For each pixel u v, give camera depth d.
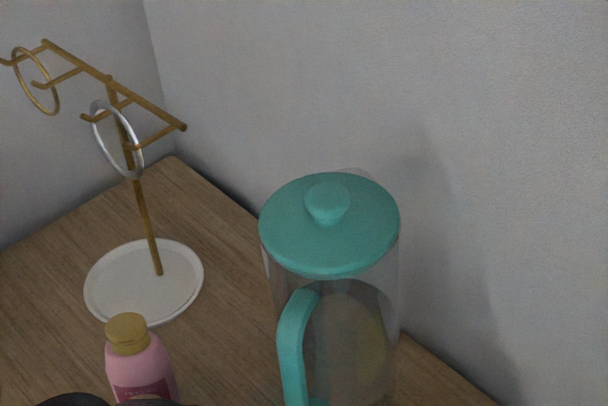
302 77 0.817
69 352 0.885
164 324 0.901
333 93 0.790
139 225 1.008
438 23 0.641
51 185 1.031
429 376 0.829
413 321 0.883
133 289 0.930
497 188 0.682
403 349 0.854
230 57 0.902
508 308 0.749
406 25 0.669
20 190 1.006
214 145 1.035
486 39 0.612
